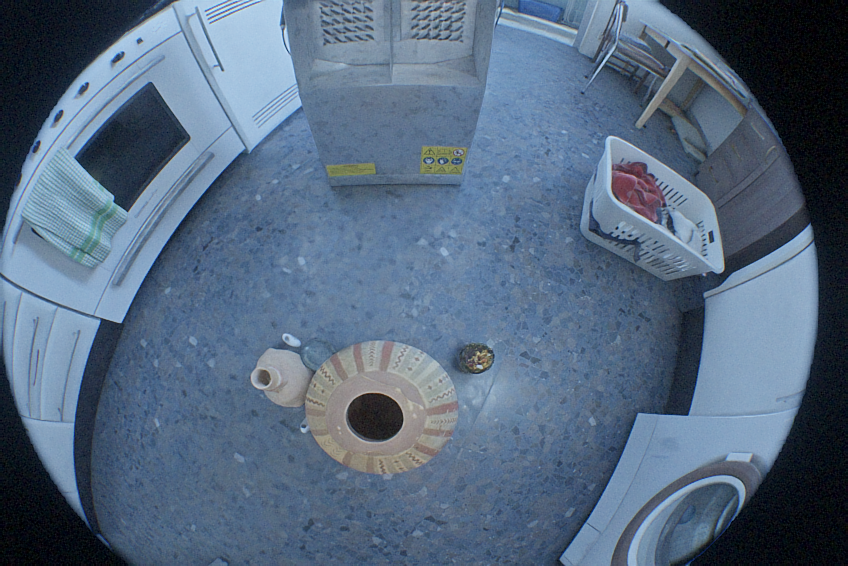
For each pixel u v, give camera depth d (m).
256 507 0.610
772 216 0.456
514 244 0.882
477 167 0.986
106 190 0.474
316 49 0.566
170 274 0.846
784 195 0.343
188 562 0.471
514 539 0.583
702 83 0.960
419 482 0.658
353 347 0.581
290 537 0.580
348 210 0.918
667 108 1.316
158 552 0.454
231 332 0.784
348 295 0.825
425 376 0.527
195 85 0.568
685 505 0.317
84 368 0.594
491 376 0.753
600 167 0.812
